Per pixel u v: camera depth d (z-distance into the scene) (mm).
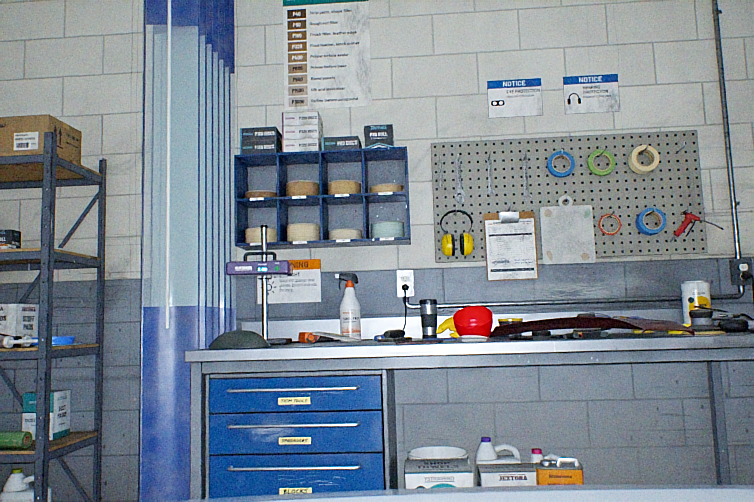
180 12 2512
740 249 2769
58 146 2789
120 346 2943
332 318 2887
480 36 2980
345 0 3045
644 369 2765
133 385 2919
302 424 2116
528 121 2920
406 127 2958
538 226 2843
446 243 2781
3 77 3132
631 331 2698
